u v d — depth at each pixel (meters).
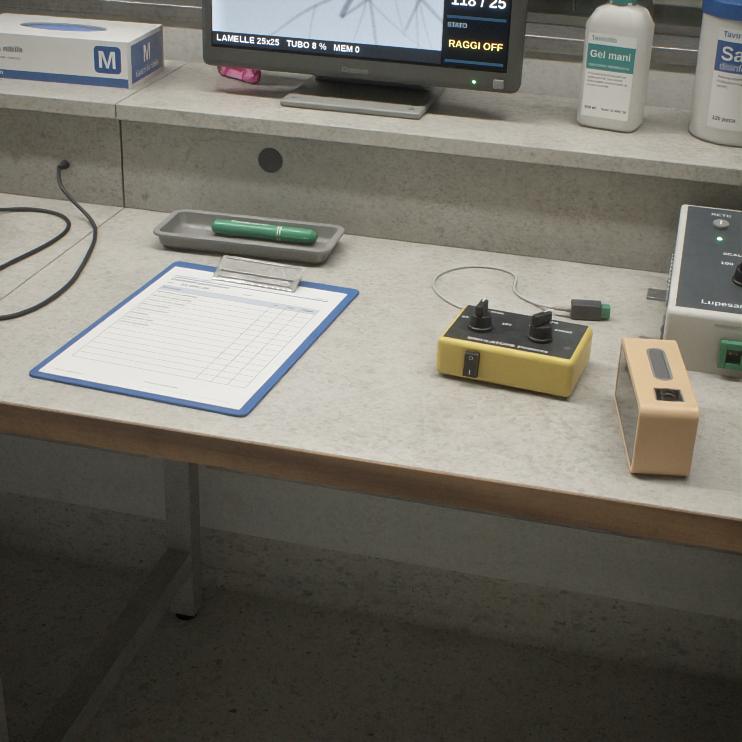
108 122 1.647
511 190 1.552
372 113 1.607
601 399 1.244
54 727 1.705
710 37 1.512
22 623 2.127
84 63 1.682
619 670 2.072
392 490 1.129
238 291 1.442
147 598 1.968
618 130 1.579
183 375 1.251
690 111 1.686
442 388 1.253
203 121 1.601
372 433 1.168
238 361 1.282
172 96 1.662
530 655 2.099
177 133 1.630
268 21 1.616
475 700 1.996
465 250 1.593
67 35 1.683
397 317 1.403
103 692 1.803
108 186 1.686
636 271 1.550
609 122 1.578
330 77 1.709
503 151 1.522
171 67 1.805
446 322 1.395
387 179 1.586
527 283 1.503
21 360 1.277
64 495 2.268
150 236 1.600
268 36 1.624
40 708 1.943
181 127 1.625
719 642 2.056
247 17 1.621
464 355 1.249
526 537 2.067
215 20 1.633
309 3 1.594
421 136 1.539
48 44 1.681
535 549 2.072
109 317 1.367
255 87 1.718
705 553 1.999
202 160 1.637
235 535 2.208
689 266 1.357
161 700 1.971
